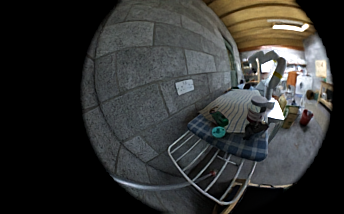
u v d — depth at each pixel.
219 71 0.815
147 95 0.225
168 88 0.320
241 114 0.282
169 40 0.274
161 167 0.181
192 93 0.467
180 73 0.378
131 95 0.156
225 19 1.028
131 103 0.154
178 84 0.362
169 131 0.311
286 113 0.481
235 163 0.420
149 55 0.206
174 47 0.315
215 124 0.262
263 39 1.630
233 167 0.382
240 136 0.168
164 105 0.302
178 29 0.299
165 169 0.195
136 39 0.115
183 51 0.375
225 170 0.370
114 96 0.078
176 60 0.343
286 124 0.452
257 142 0.118
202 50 0.533
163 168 0.188
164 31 0.227
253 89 0.599
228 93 0.641
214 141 0.177
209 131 0.228
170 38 0.275
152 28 0.159
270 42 1.448
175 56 0.333
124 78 0.120
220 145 0.158
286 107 0.506
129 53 0.113
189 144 0.430
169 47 0.289
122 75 0.108
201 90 0.546
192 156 0.445
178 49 0.340
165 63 0.289
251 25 1.053
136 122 0.163
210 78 0.650
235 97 0.506
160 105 0.282
